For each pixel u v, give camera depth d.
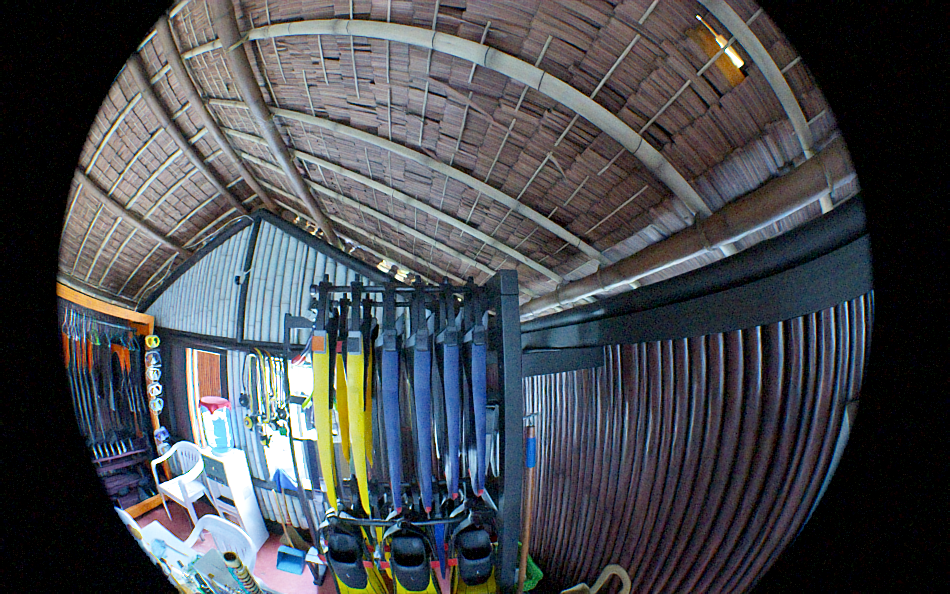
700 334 0.354
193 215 1.287
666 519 0.303
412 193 0.928
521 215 0.828
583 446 0.702
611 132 0.366
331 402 0.579
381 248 1.753
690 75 0.181
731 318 0.282
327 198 1.315
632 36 0.188
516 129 0.498
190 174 0.944
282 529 1.197
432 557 1.386
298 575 0.759
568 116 0.406
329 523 0.458
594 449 0.660
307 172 1.079
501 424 0.585
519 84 0.383
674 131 0.301
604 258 0.746
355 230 1.522
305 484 1.415
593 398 0.701
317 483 1.221
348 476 1.289
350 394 0.557
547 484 0.884
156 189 0.733
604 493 0.548
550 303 1.075
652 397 0.469
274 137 0.708
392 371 0.599
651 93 0.261
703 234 0.362
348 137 0.733
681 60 0.169
